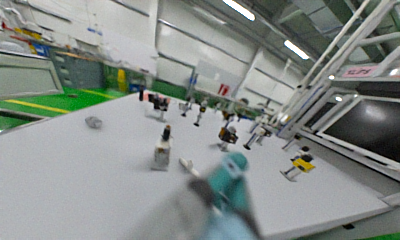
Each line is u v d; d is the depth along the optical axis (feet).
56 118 0.772
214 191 0.201
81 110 0.984
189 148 1.013
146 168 0.652
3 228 0.283
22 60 2.000
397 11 2.051
